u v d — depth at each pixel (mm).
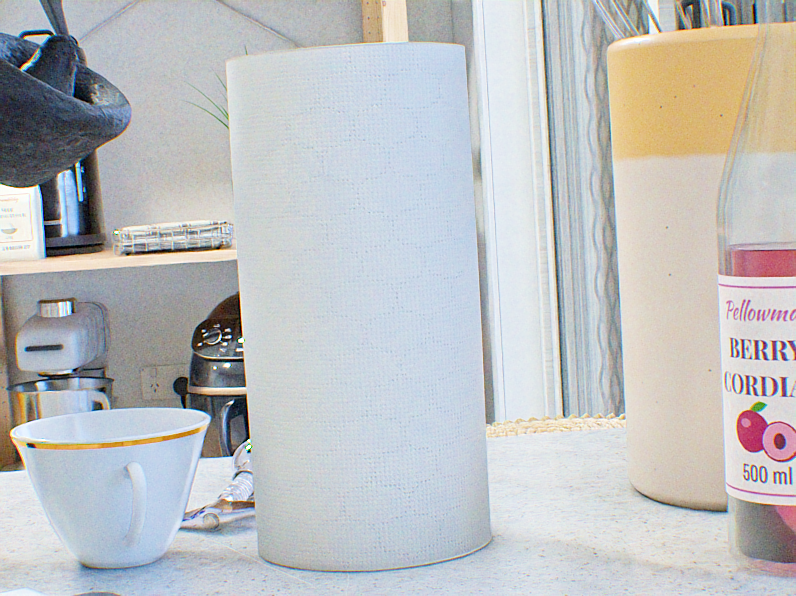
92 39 3509
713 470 797
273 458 742
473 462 751
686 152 788
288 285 725
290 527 738
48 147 882
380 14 3518
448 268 734
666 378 812
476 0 3127
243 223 744
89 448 726
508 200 3159
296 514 735
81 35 3506
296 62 713
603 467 935
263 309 736
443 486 735
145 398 3569
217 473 987
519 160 3155
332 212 715
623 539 758
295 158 717
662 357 812
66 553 794
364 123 712
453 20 3551
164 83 3531
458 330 740
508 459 978
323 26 3555
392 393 722
